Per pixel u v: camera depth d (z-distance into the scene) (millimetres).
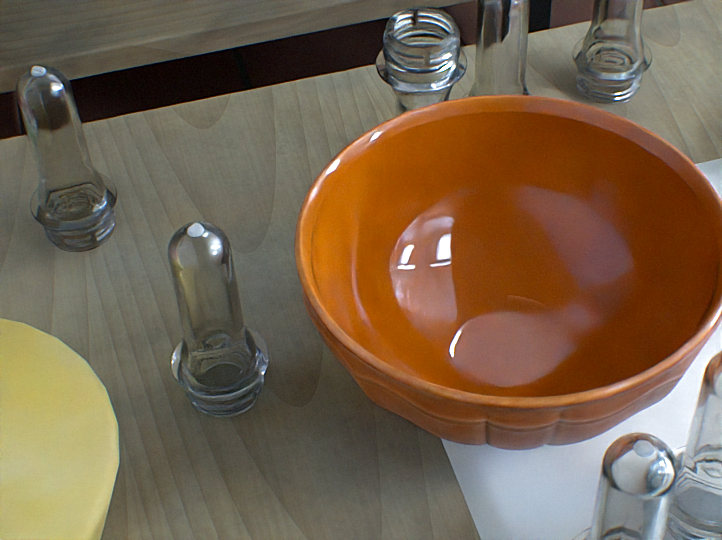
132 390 471
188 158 559
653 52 597
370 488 438
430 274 481
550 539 421
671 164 445
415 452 447
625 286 465
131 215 535
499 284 484
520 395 451
